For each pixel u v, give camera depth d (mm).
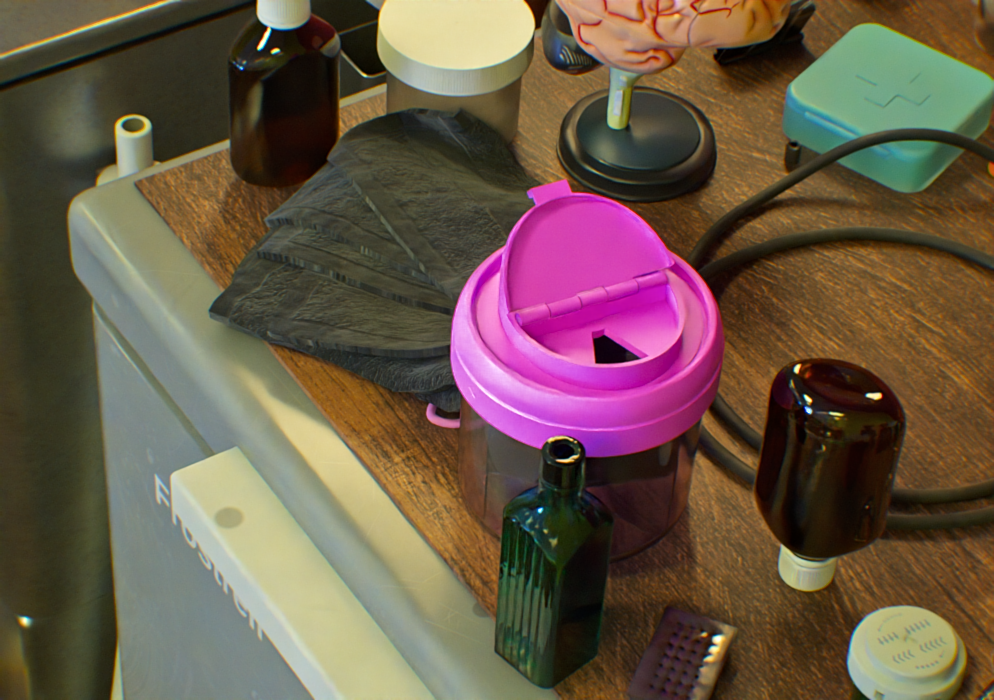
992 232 1314
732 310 1266
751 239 1302
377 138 1304
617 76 1306
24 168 1589
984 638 1128
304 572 1166
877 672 1012
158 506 1366
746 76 1393
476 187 1275
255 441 1202
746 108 1375
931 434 1213
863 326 1262
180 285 1264
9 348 1682
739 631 1125
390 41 1295
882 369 1242
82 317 1695
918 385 1235
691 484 1184
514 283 1087
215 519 1185
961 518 1168
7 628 1900
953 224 1317
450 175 1286
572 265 1096
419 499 1170
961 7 1445
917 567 1155
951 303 1276
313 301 1225
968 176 1344
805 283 1281
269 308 1230
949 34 1427
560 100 1372
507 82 1299
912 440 1210
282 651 1159
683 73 1393
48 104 1568
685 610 1132
